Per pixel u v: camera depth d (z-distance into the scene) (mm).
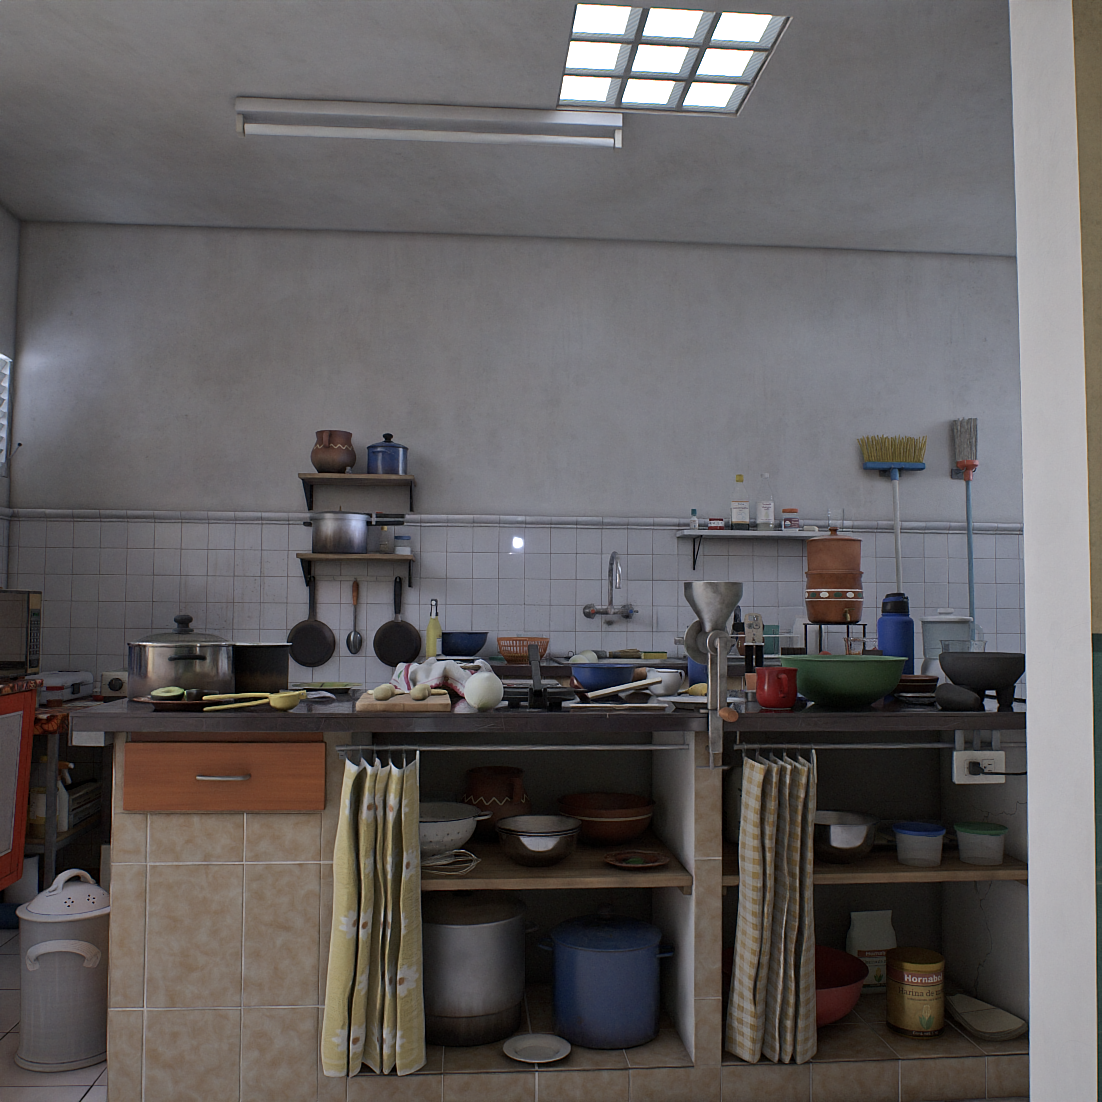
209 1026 2196
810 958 2265
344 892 2154
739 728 2264
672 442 4604
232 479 4440
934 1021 2411
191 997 2197
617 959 2356
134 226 4468
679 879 2305
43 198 4181
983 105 3364
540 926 2786
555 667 3898
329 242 4533
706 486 4605
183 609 4385
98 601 4360
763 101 3360
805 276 4699
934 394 4716
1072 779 1257
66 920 2442
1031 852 1346
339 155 3785
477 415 4541
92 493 4389
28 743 3406
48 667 4326
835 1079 2297
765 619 4585
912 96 3313
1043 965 1312
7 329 4318
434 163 3851
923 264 4748
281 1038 2207
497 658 4352
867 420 4683
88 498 4387
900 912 2867
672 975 2521
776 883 2284
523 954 2474
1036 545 1346
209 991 2201
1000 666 2426
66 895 2502
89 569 4363
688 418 4616
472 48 3056
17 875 3325
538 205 4245
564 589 4520
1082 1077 1222
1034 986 1331
